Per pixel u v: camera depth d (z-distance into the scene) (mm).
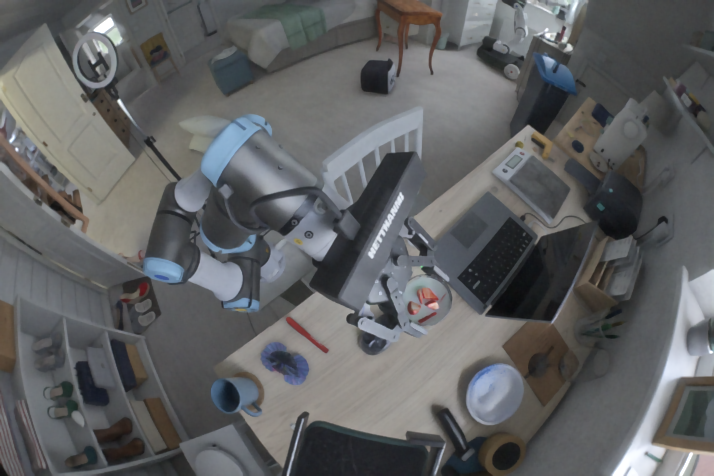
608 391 321
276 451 406
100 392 574
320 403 473
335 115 2022
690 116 290
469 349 529
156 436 677
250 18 2213
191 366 1087
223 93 2221
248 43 2176
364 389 491
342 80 2316
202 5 3326
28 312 301
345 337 548
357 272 147
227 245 248
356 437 104
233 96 2290
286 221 195
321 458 97
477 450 401
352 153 662
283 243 714
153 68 2372
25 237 450
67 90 789
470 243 641
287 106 2117
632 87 1171
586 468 194
